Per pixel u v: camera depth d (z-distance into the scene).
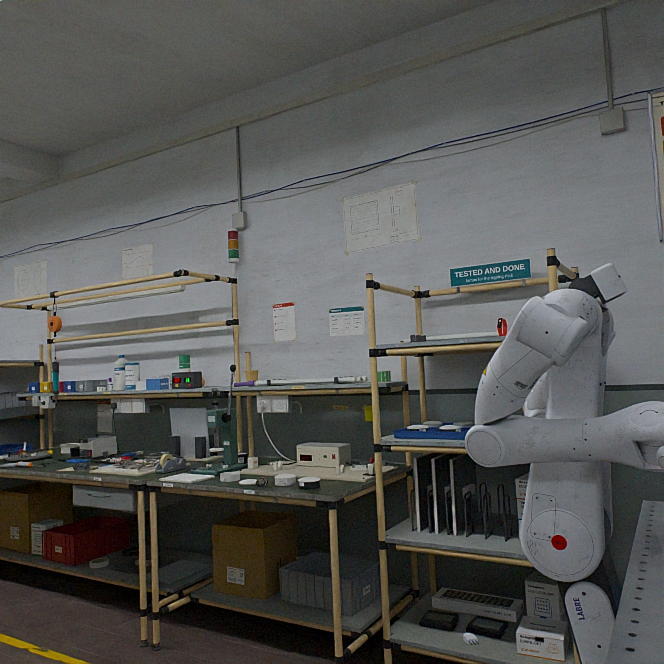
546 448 1.089
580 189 2.540
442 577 2.800
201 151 3.687
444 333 2.834
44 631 2.911
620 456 1.016
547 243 2.603
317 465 2.813
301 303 3.264
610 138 2.486
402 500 2.917
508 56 2.718
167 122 3.851
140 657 2.594
